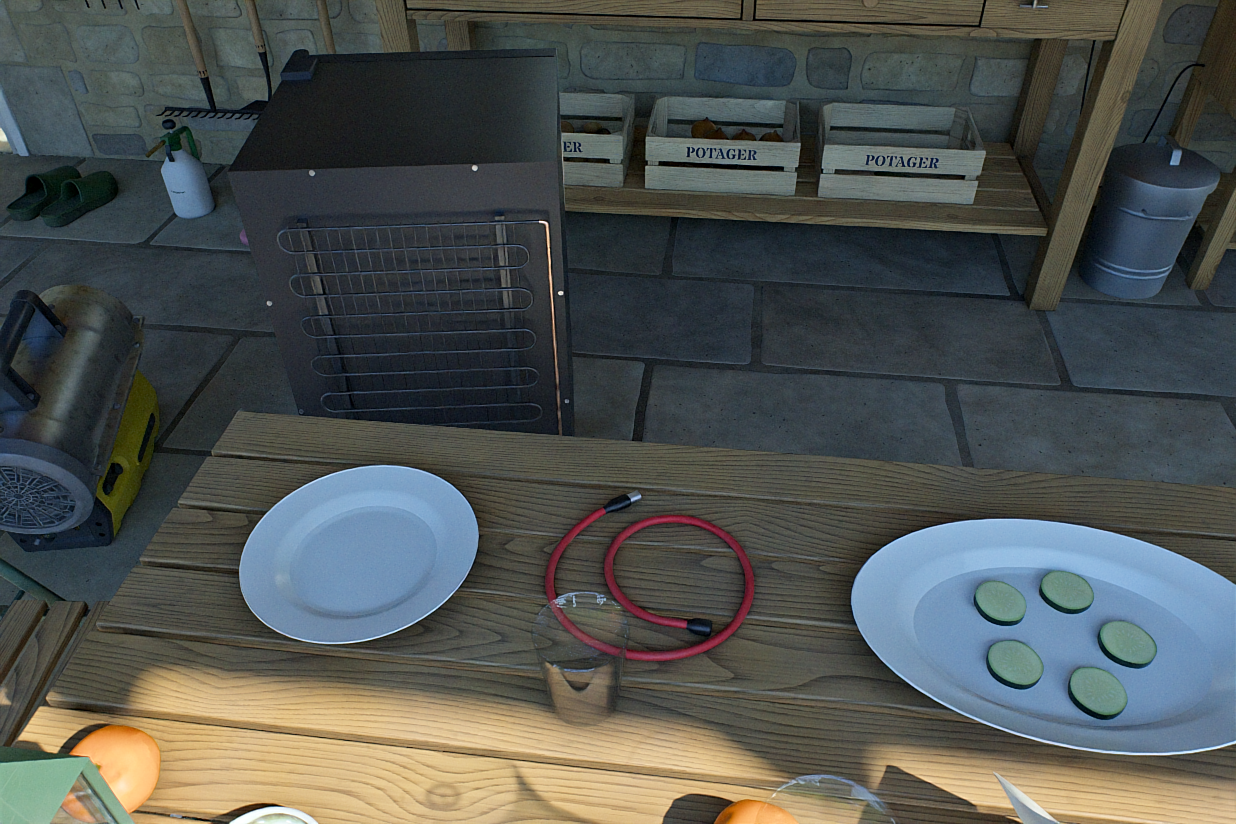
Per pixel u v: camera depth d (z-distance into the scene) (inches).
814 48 107.30
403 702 30.85
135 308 100.03
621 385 89.05
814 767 28.95
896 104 110.11
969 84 107.72
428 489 37.36
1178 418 84.56
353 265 59.02
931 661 31.47
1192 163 91.80
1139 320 96.26
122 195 119.90
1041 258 94.90
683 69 110.66
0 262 107.58
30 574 72.08
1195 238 108.71
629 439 83.19
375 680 31.51
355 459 39.84
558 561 35.40
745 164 97.43
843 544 35.89
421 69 66.82
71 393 69.60
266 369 91.57
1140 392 87.48
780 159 96.60
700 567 35.10
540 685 31.29
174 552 35.96
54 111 124.69
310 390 65.15
